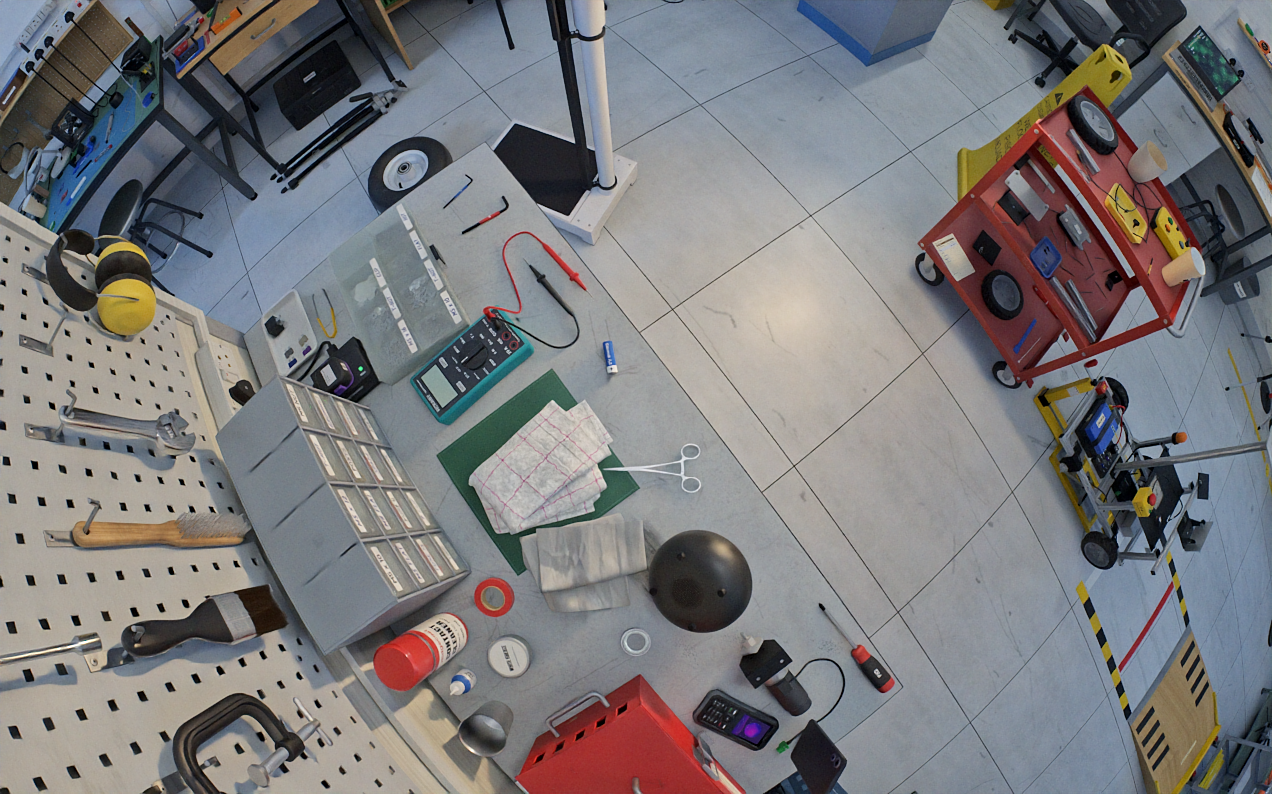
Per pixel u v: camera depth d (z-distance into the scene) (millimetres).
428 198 851
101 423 320
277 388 530
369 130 1767
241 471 513
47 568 204
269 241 1691
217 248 1695
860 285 1645
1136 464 1221
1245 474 1510
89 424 302
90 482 303
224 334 755
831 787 538
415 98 1789
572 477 740
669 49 1818
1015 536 1503
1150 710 1316
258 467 514
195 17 1074
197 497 472
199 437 534
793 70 1804
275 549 499
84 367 349
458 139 1745
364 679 576
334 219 1698
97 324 381
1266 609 1352
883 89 1798
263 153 1626
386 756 489
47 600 188
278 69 1718
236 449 518
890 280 1649
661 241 1667
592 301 816
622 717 580
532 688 719
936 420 1571
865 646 727
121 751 180
